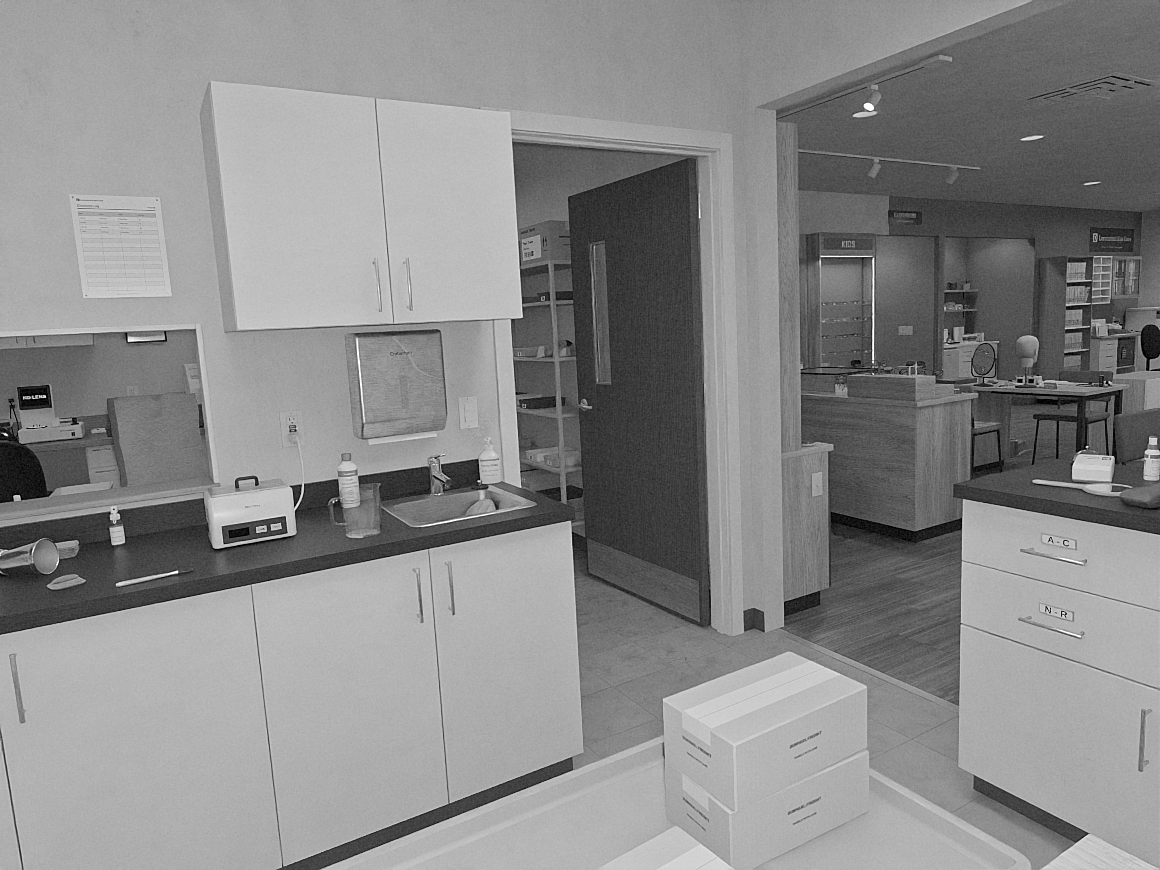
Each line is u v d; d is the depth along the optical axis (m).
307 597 1.912
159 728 1.766
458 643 2.137
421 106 2.192
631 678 3.090
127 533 2.179
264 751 1.892
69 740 1.676
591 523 4.265
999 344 10.983
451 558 2.103
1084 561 1.839
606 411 4.008
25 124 1.993
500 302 2.374
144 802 1.764
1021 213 10.176
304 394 2.412
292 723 1.921
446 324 2.633
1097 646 1.847
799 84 2.946
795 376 3.521
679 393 3.485
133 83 2.106
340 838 2.012
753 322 3.309
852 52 2.725
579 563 4.613
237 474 2.333
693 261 3.319
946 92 4.657
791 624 3.546
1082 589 1.863
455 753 2.163
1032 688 1.999
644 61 2.948
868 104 4.358
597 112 2.862
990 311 11.042
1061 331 10.348
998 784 2.114
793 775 0.851
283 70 2.297
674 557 3.659
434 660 2.104
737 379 3.319
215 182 2.042
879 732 2.603
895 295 9.946
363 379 2.373
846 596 3.860
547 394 5.048
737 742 0.802
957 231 9.507
